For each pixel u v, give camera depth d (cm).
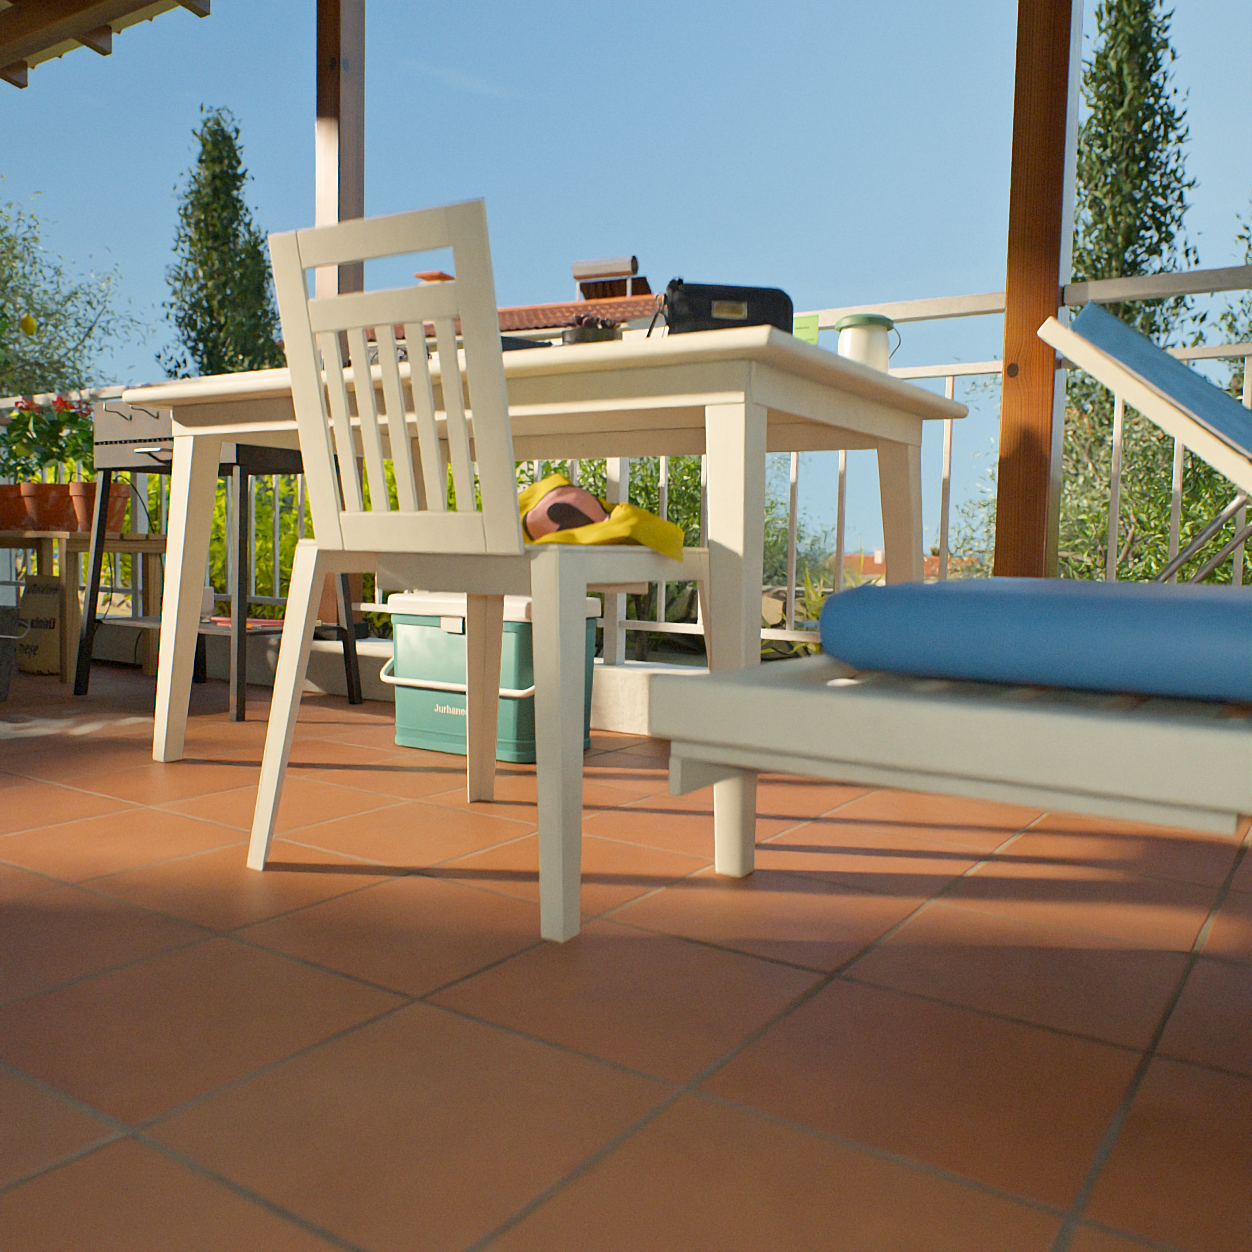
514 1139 82.7
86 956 116.9
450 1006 106.2
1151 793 80.2
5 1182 75.8
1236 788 77.2
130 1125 83.5
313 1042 98.0
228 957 117.5
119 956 117.1
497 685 186.7
